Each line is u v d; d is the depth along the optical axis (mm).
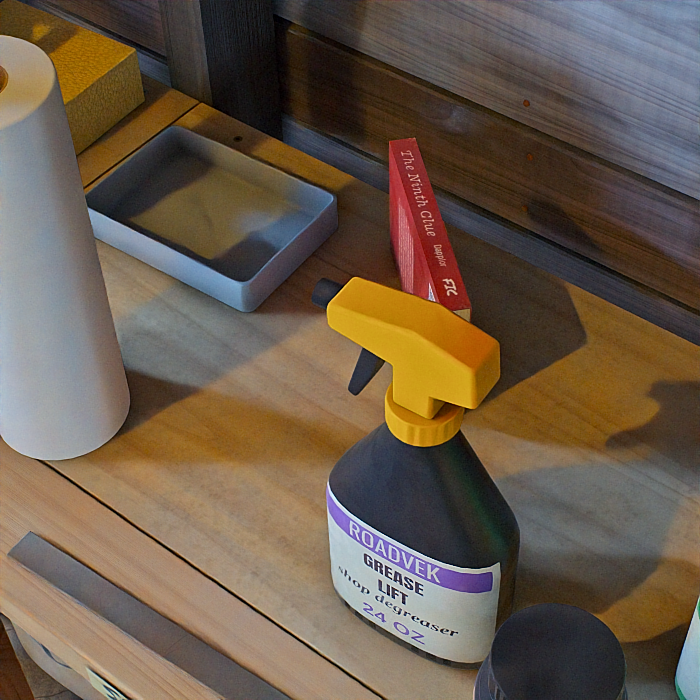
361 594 784
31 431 881
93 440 901
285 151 1118
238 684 783
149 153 1084
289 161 1109
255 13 1165
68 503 879
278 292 1006
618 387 934
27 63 739
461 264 1021
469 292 1001
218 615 819
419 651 789
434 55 1098
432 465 679
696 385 934
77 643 809
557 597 822
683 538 848
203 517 869
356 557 759
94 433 897
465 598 726
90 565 846
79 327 829
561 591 825
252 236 1044
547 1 988
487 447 902
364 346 647
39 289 788
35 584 838
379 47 1134
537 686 656
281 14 1189
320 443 908
